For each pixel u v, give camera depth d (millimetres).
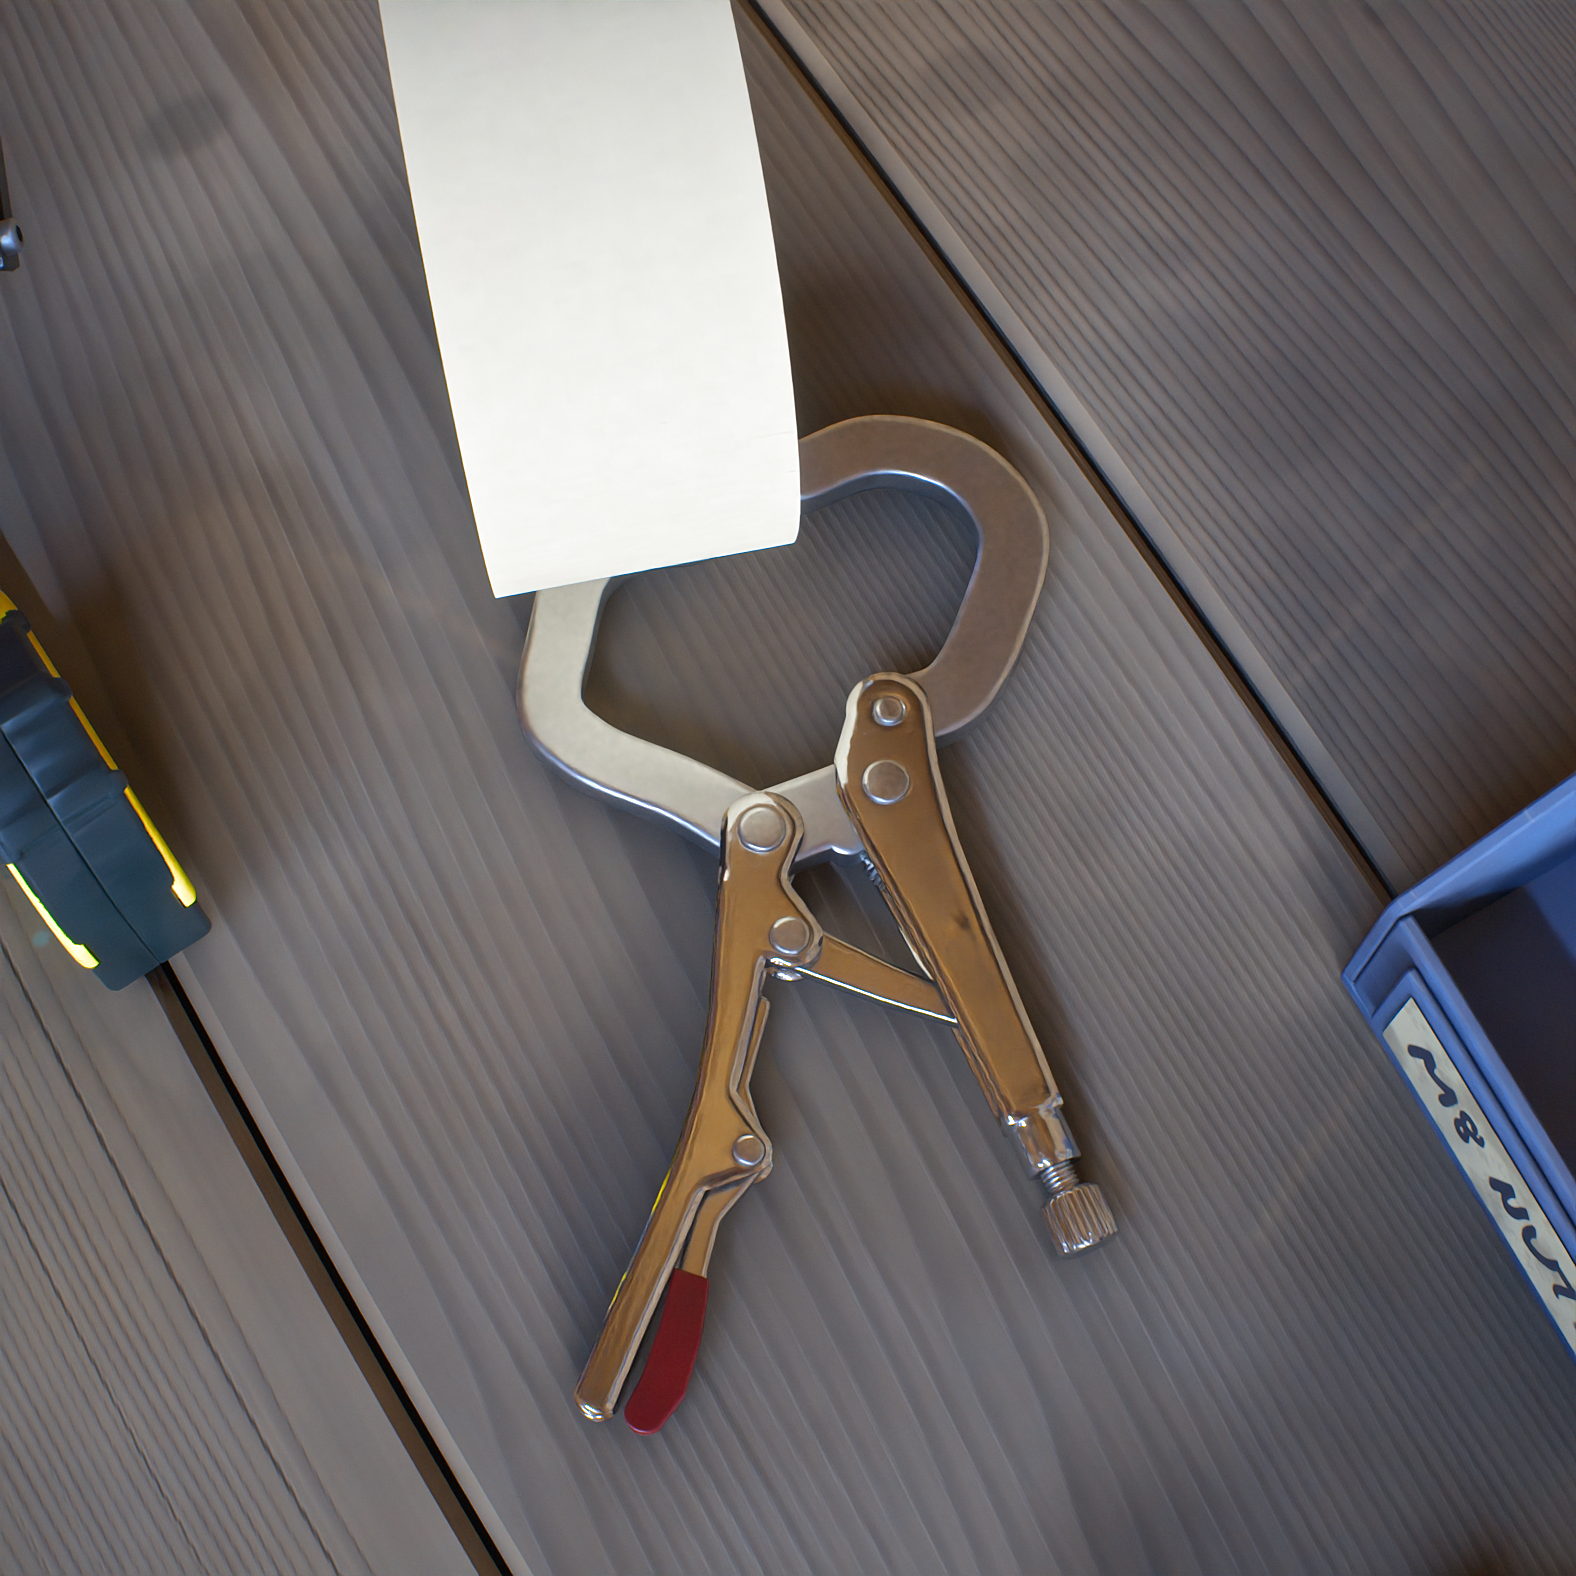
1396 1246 441
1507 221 508
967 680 466
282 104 517
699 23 371
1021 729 472
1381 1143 447
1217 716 473
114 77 520
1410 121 516
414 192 370
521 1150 447
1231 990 457
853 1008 456
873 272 503
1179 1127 449
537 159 371
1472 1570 423
